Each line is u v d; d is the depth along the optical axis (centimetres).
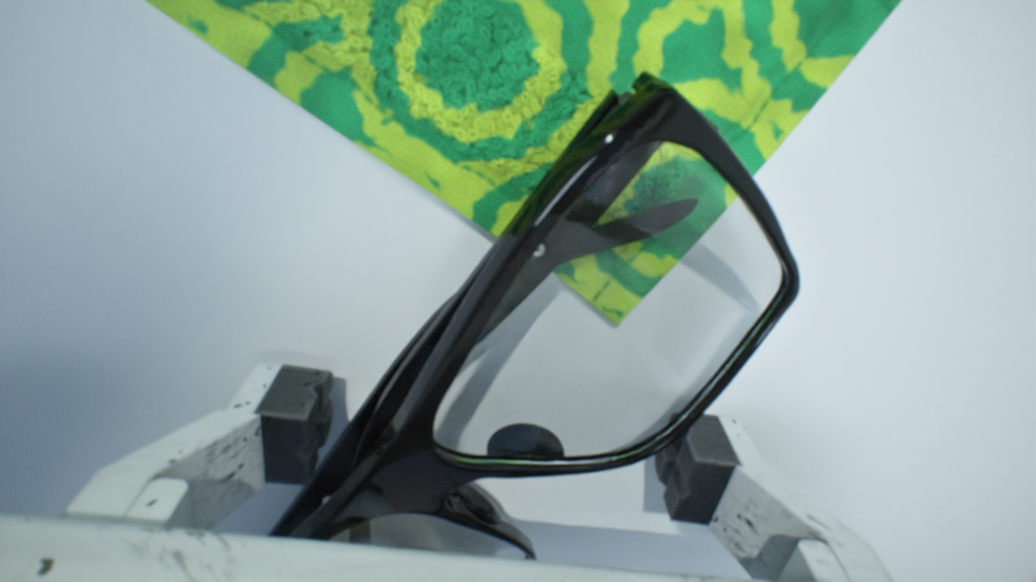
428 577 7.0
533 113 10.7
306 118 10.9
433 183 11.1
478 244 11.9
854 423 14.1
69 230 11.3
